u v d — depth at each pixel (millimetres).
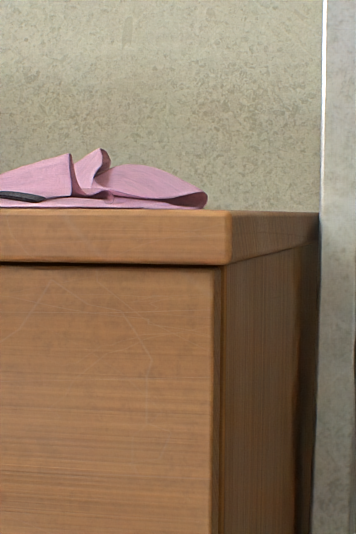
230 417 467
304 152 885
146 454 443
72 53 917
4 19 927
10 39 927
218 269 445
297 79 883
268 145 890
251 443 527
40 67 923
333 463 704
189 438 439
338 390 709
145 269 440
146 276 440
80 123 918
